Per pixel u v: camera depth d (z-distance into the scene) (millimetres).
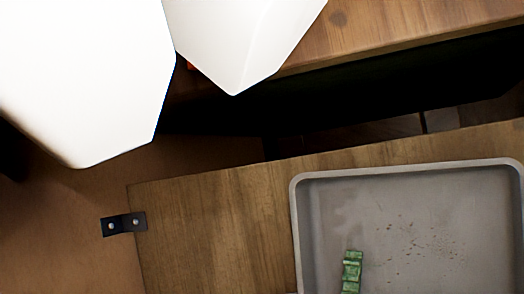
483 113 960
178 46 105
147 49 60
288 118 725
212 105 483
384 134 1045
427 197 422
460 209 411
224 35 86
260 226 491
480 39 354
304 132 1078
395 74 466
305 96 524
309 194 463
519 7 253
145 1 52
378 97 636
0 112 54
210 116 563
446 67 468
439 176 417
